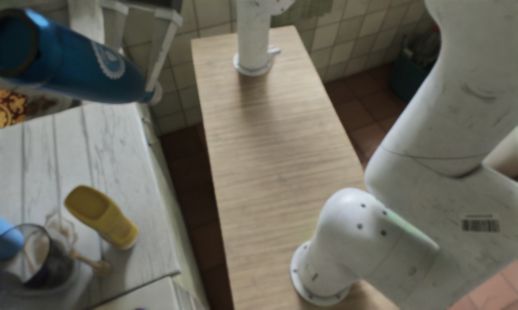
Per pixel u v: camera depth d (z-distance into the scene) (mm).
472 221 274
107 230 386
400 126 309
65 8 917
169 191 1107
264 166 763
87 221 368
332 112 861
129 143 605
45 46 262
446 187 283
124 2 424
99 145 603
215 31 1297
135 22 1129
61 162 581
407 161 297
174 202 1165
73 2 880
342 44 1686
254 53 888
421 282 329
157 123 1607
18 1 883
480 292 1254
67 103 867
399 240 348
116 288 459
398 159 304
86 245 494
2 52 272
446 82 260
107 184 555
